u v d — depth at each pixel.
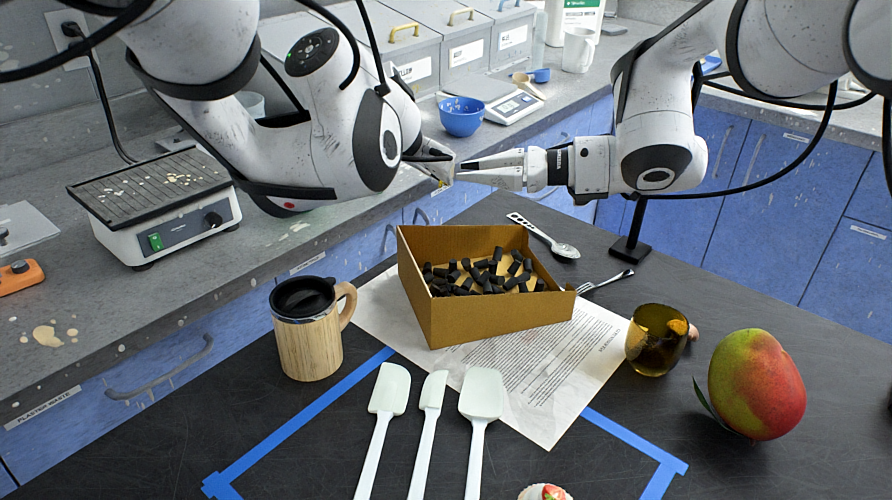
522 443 0.745
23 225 1.036
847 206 1.581
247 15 0.443
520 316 0.893
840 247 1.636
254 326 1.043
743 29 0.529
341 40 0.596
